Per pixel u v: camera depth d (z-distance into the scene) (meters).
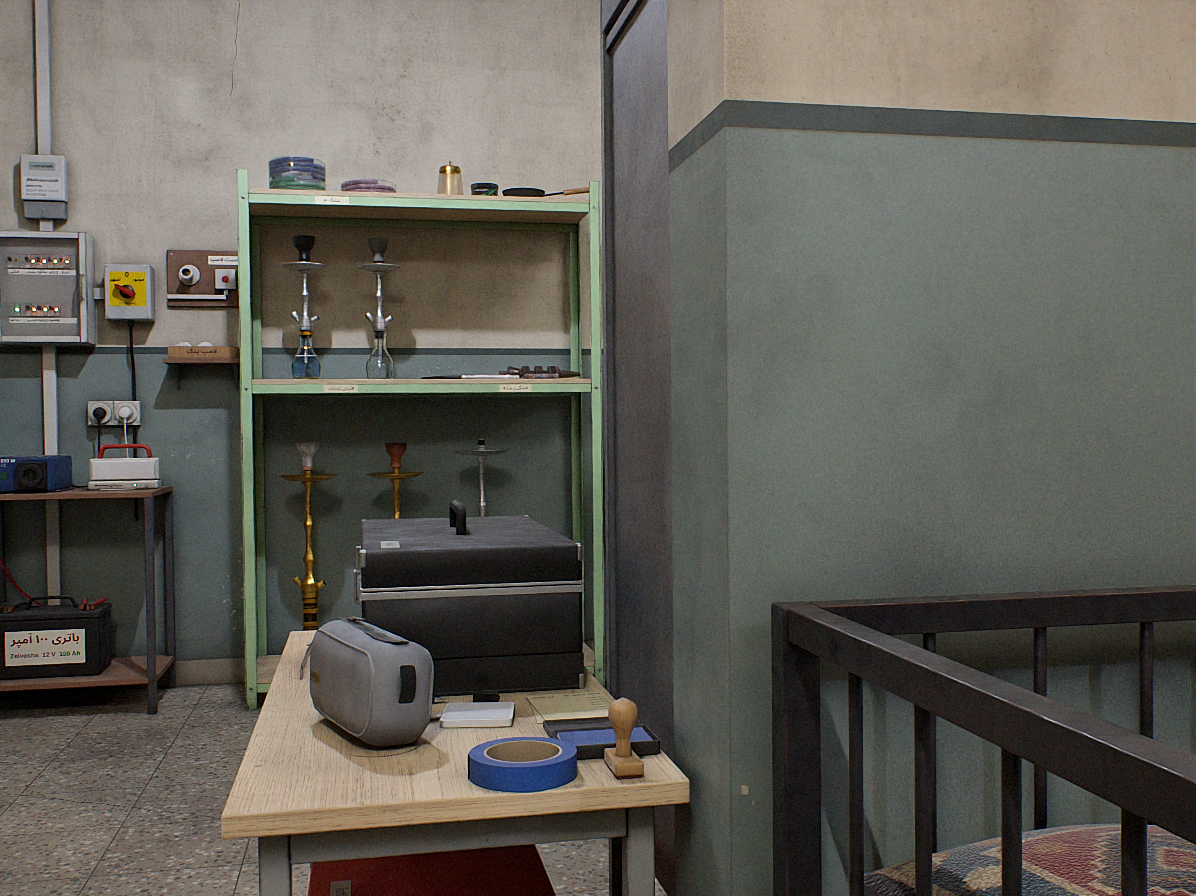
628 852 1.186
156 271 4.052
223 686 4.068
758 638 1.073
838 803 1.092
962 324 1.109
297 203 3.724
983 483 1.117
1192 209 1.158
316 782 1.170
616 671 1.770
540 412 4.339
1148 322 1.150
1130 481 1.149
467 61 4.258
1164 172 1.150
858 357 1.088
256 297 4.088
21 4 3.947
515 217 4.168
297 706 1.493
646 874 1.190
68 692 4.000
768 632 1.075
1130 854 0.572
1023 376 1.123
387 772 1.201
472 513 4.294
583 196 4.356
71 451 4.006
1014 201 1.118
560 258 4.343
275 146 4.126
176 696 3.922
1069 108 1.128
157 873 2.351
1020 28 1.115
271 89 4.119
